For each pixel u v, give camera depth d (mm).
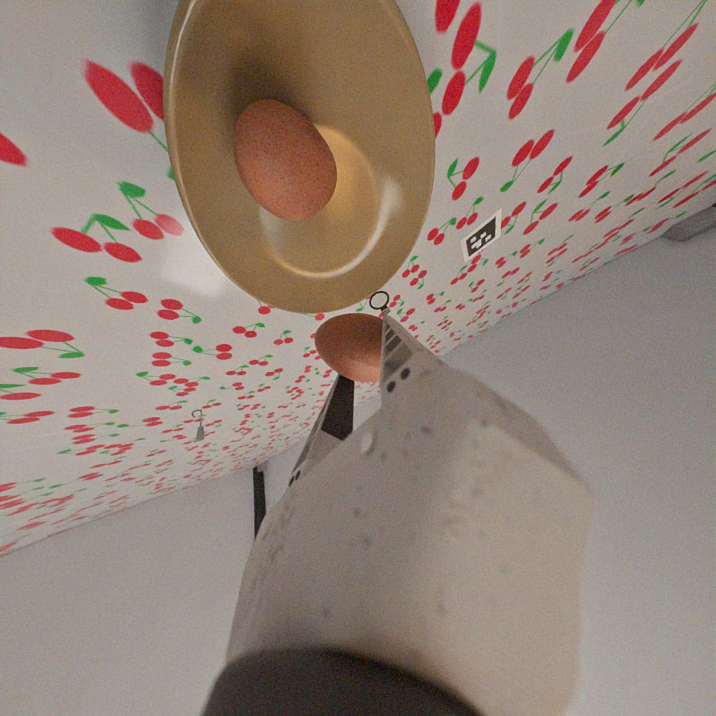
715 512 472
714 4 242
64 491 542
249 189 144
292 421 777
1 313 217
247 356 374
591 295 613
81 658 712
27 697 669
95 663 720
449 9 165
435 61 177
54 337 244
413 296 409
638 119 294
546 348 629
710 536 470
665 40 244
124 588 778
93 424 381
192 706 794
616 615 498
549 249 451
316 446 115
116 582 774
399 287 371
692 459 489
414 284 379
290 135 129
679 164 392
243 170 136
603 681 500
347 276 287
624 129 296
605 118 274
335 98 158
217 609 884
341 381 169
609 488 521
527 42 195
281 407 627
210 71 126
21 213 172
